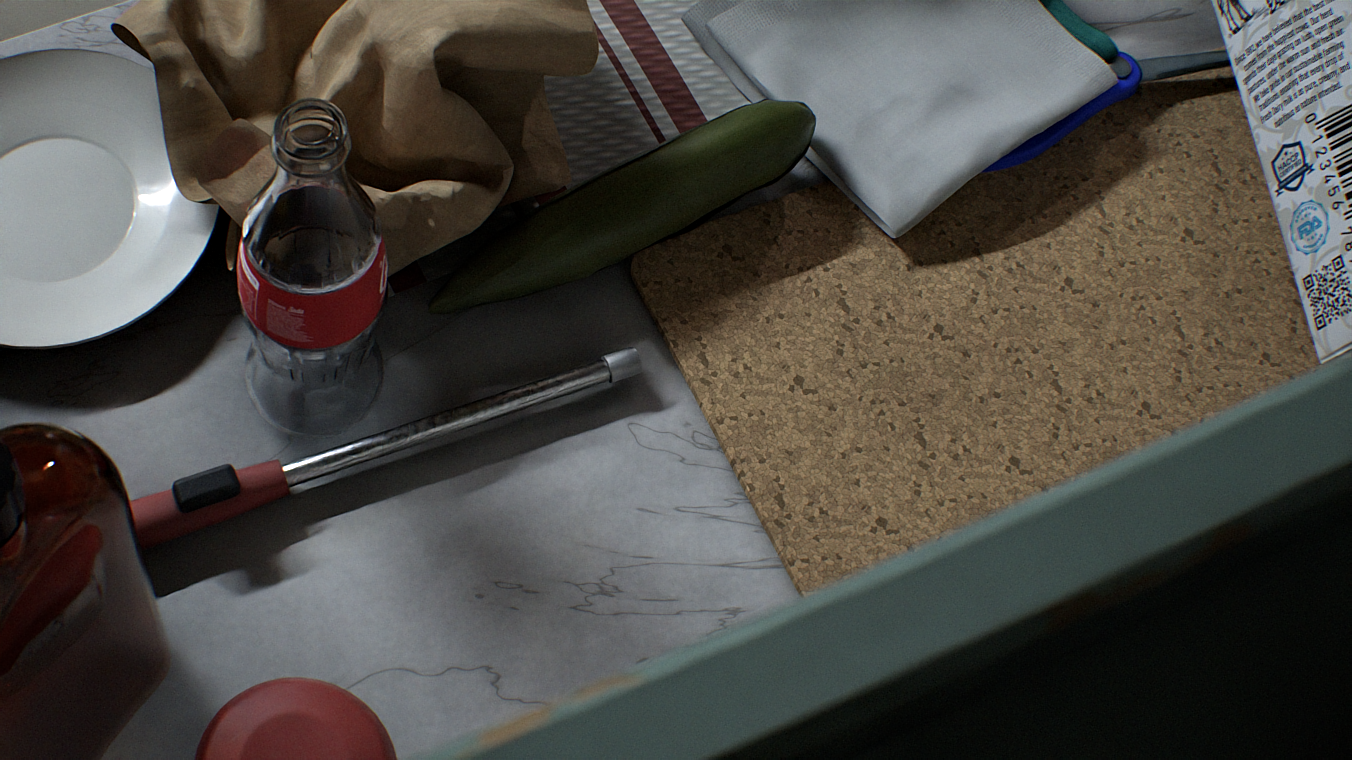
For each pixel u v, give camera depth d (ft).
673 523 2.399
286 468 2.316
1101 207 2.698
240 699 2.060
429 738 2.230
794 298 2.558
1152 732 0.595
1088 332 2.597
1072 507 0.561
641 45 2.721
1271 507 0.573
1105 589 0.553
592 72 2.688
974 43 2.734
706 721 0.516
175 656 2.231
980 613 0.542
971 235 2.644
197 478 2.251
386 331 2.469
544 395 2.414
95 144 2.520
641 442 2.445
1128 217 2.696
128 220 2.474
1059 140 2.711
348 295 2.098
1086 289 2.629
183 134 2.430
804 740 0.523
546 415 2.445
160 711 2.198
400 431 2.360
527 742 0.507
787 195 2.632
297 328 2.119
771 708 0.520
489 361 2.469
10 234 2.441
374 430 2.403
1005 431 2.508
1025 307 2.601
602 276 2.550
